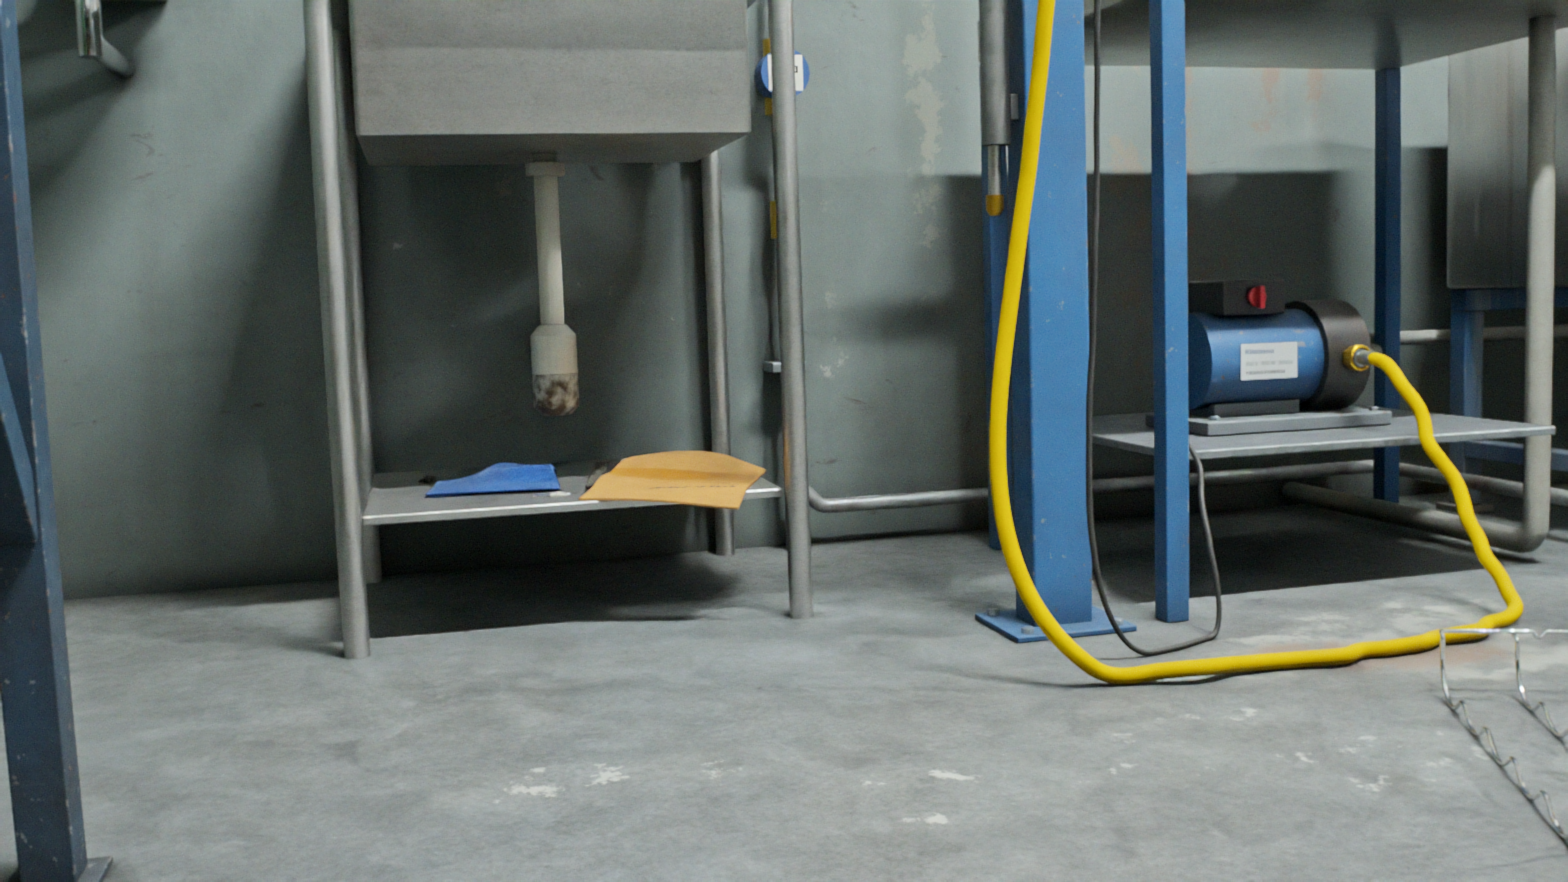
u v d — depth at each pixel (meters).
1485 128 2.415
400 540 2.285
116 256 2.143
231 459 2.210
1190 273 2.594
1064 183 1.723
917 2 2.421
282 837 1.162
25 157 1.039
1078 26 1.710
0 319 1.013
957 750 1.329
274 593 2.170
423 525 2.292
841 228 2.423
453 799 1.241
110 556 2.178
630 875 1.065
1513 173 2.358
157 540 2.193
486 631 1.875
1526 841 1.064
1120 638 1.620
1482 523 2.160
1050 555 1.762
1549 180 1.997
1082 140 1.724
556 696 1.556
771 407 2.420
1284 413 2.055
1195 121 2.570
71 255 2.127
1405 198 2.694
